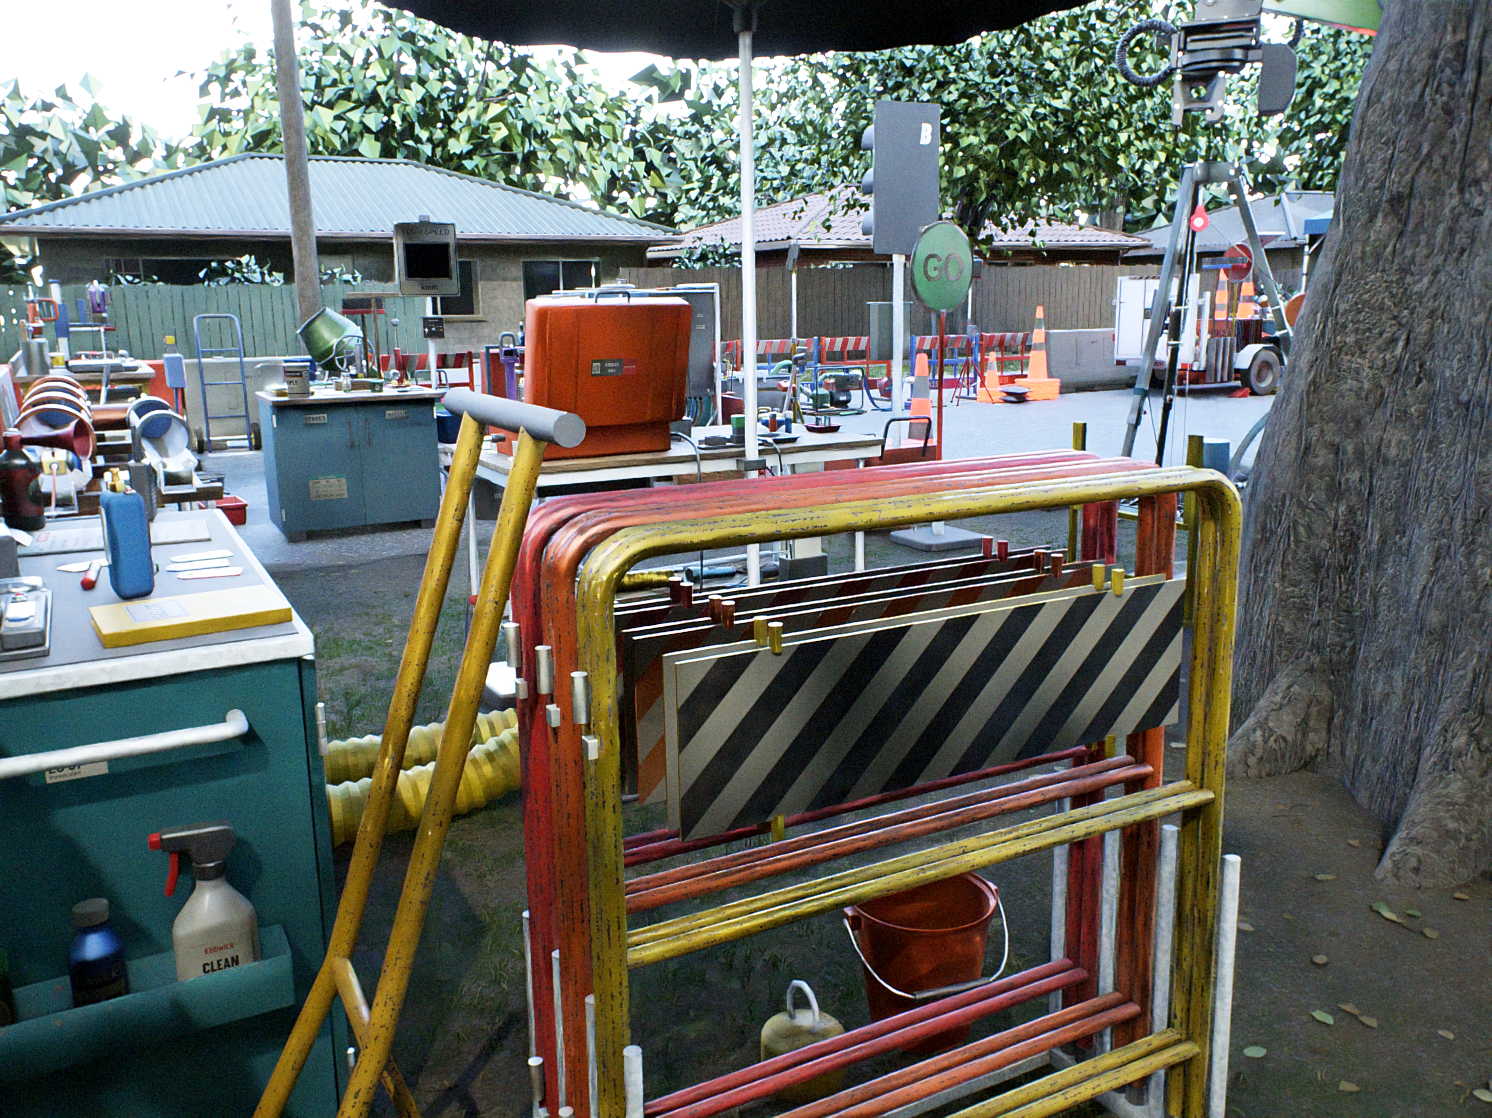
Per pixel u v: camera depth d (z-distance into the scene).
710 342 8.379
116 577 1.750
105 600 1.761
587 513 1.357
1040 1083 1.707
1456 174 2.903
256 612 1.602
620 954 1.294
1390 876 2.691
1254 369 14.441
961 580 1.628
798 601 1.604
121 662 1.473
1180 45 6.841
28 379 7.245
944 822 1.634
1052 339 15.360
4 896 1.472
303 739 1.605
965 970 2.072
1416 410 2.995
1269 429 4.064
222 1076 1.633
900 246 6.390
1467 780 2.707
